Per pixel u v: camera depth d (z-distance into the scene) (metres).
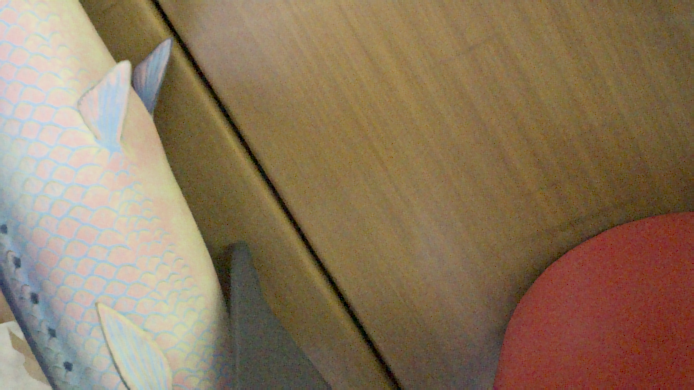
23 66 0.162
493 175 0.175
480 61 0.166
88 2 0.182
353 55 0.172
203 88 0.186
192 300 0.174
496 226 0.180
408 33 0.167
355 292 0.196
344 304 0.202
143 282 0.169
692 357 0.113
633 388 0.114
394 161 0.180
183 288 0.173
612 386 0.117
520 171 0.174
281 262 0.198
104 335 0.170
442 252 0.186
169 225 0.172
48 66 0.162
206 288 0.177
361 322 0.200
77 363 0.180
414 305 0.193
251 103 0.182
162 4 0.178
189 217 0.179
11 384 0.235
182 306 0.172
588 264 0.161
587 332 0.136
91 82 0.165
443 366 0.198
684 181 0.166
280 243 0.196
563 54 0.162
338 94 0.177
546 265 0.181
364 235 0.189
